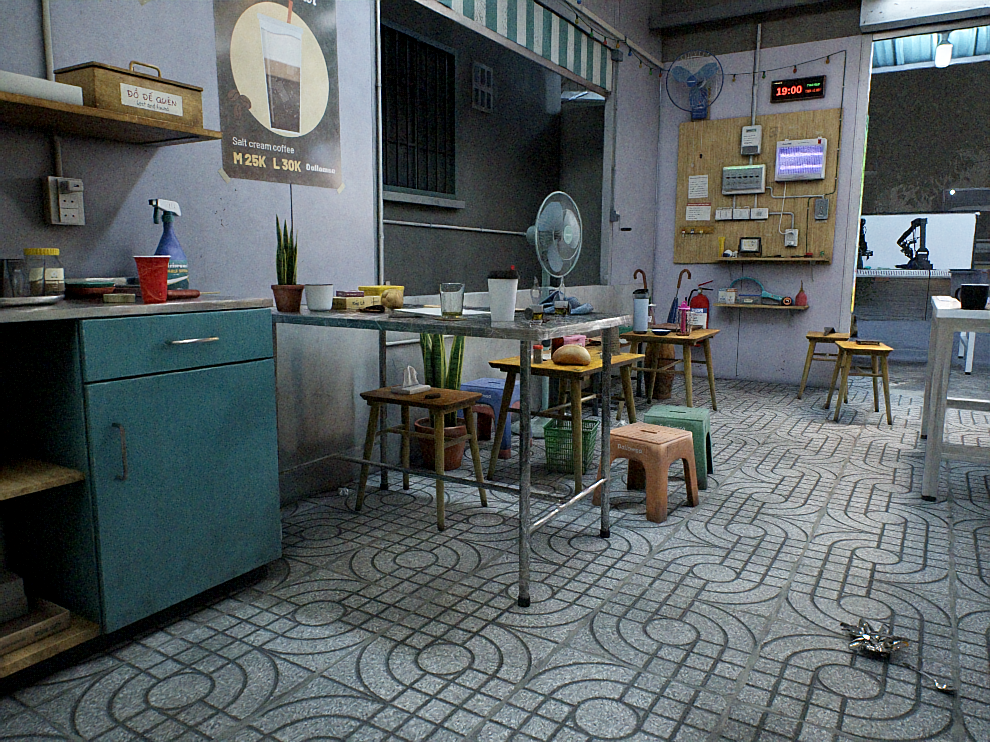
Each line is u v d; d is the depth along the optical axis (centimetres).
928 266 599.4
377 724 140.1
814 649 168.5
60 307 150.3
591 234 611.8
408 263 454.8
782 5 480.7
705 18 507.5
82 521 158.8
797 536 238.3
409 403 243.4
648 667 160.5
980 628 178.9
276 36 242.5
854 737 137.3
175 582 173.9
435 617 182.3
